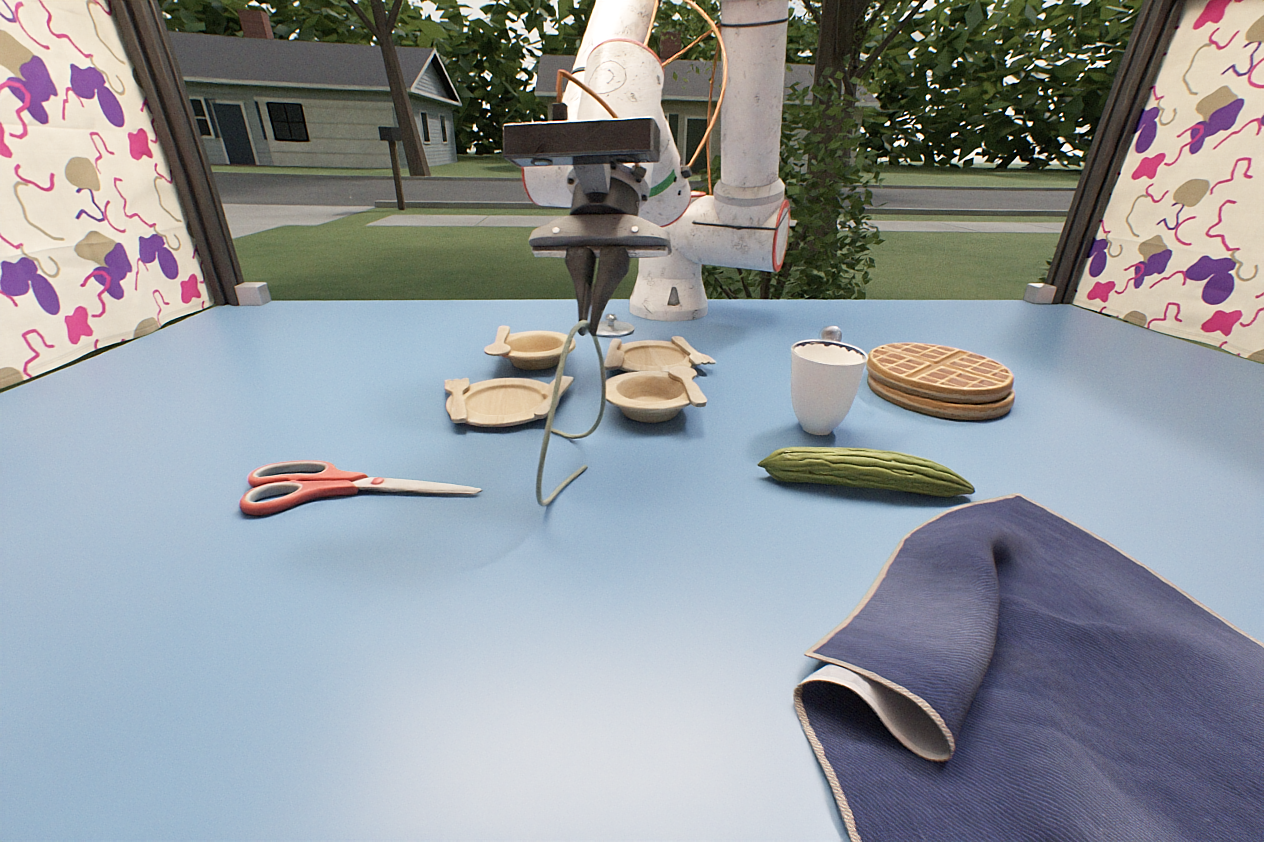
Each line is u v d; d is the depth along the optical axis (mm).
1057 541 467
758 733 311
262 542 448
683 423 655
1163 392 772
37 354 744
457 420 614
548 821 268
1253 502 532
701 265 1048
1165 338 998
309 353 839
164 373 757
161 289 954
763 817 272
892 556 445
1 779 288
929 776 290
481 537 460
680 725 314
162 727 309
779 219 910
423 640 364
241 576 413
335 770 288
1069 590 416
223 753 296
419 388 730
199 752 297
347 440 601
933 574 408
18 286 726
